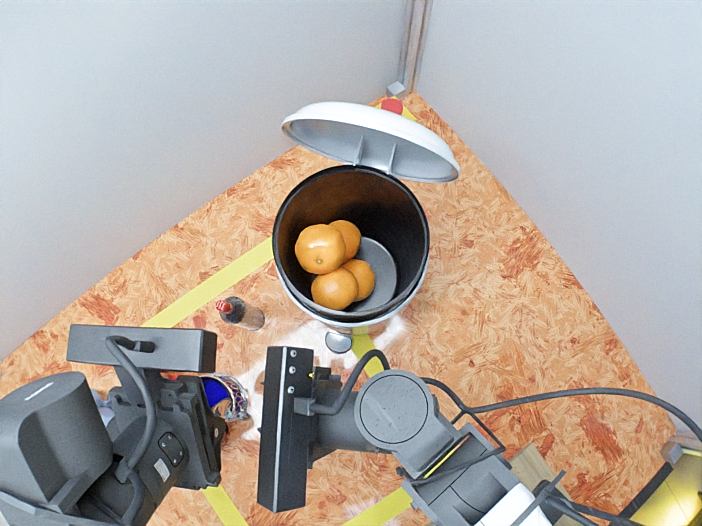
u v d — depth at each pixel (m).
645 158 0.362
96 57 0.311
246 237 0.644
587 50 0.347
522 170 0.587
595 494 0.515
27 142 0.327
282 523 0.518
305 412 0.251
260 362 0.587
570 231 0.564
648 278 0.455
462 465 0.263
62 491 0.143
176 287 0.622
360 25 0.512
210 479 0.269
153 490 0.208
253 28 0.410
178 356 0.233
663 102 0.303
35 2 0.226
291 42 0.467
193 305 0.613
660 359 0.506
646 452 0.529
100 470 0.169
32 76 0.277
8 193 0.354
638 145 0.362
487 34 0.463
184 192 0.595
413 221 0.400
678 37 0.249
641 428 0.541
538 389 0.568
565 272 0.620
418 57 0.623
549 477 0.518
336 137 0.385
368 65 0.609
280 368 0.265
